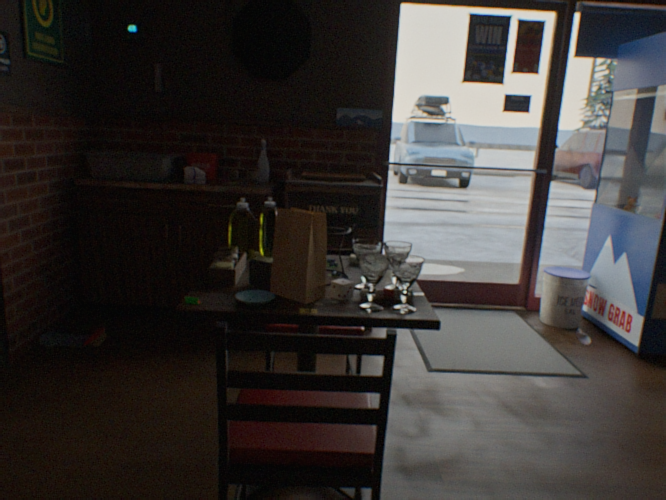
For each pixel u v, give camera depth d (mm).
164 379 2650
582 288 3615
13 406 2333
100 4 3484
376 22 3537
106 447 2075
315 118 3671
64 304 3281
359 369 2213
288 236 1607
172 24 3519
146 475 1922
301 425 1431
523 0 3568
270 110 3654
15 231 2709
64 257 3253
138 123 3645
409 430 2304
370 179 3625
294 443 1347
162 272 3349
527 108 3745
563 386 2797
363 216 3263
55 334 3121
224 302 1556
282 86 3619
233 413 1243
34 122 2842
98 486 1851
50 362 2770
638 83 3277
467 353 3142
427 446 2192
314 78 3611
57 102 3108
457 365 2969
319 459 1313
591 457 2174
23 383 2538
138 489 1847
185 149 3690
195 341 3134
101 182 3201
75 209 3372
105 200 3241
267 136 3679
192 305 1516
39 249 2953
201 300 1563
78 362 2787
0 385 2508
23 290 2809
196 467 1981
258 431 1392
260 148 3697
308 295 1583
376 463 1288
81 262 3326
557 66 3667
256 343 1177
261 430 1398
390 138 3759
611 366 3083
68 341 2966
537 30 3628
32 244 2878
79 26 3343
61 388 2510
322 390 1220
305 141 3691
